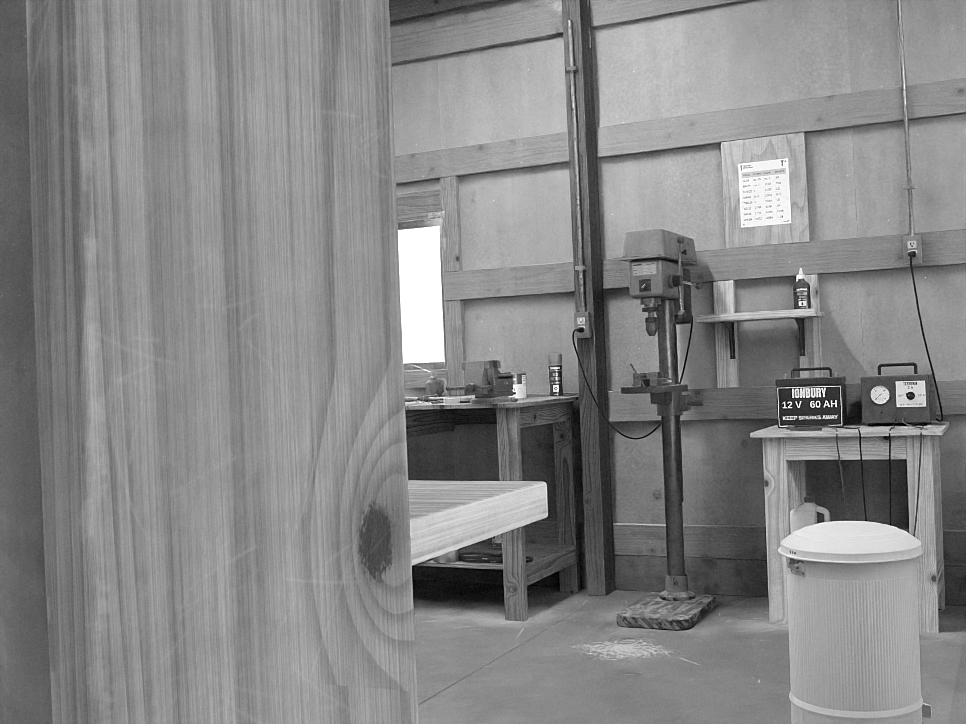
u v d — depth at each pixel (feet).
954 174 14.568
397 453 1.170
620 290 16.651
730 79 15.880
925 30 14.702
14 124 0.884
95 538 0.790
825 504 15.354
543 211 17.191
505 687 11.740
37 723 0.880
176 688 0.851
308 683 1.008
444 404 15.187
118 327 0.814
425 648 13.555
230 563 0.917
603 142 16.607
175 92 0.880
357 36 1.132
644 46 16.443
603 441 16.362
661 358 15.154
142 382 0.834
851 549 8.613
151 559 0.834
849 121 15.032
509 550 14.865
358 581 1.091
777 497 13.934
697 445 16.152
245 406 0.944
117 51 0.823
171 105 0.875
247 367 0.949
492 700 11.293
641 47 16.464
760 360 15.736
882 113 14.839
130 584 0.813
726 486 15.968
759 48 15.691
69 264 0.792
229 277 0.932
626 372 16.621
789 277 15.544
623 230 16.620
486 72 17.599
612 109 16.675
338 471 1.068
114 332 0.810
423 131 18.116
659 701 11.008
